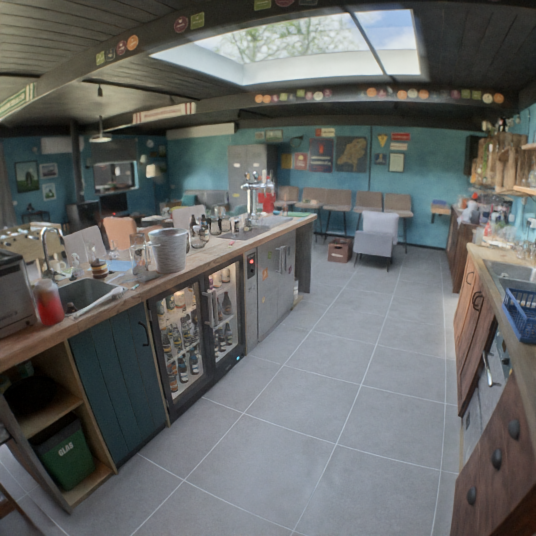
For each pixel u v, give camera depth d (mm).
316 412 1920
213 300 1921
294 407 1971
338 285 3984
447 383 2094
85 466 1321
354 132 5648
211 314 1900
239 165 6419
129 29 1674
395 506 1235
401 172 5480
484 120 4433
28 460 1042
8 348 914
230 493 1362
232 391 2128
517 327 1110
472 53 1831
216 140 7038
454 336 2511
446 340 2659
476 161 4288
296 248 3628
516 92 2495
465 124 4645
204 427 1798
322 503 1296
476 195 3952
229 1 1351
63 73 2078
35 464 991
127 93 3481
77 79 2036
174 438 1700
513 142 2536
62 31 1496
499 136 2593
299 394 2093
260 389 2150
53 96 3038
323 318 3152
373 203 5698
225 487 1396
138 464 1497
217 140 7026
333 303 3482
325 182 6232
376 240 4312
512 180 2213
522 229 2589
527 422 723
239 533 1151
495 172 3009
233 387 2169
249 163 6303
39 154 4869
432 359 2399
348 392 2092
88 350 1218
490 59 1857
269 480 1440
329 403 1996
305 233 3521
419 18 1490
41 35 1469
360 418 1847
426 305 3374
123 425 1432
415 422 1767
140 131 6782
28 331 1032
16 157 4495
